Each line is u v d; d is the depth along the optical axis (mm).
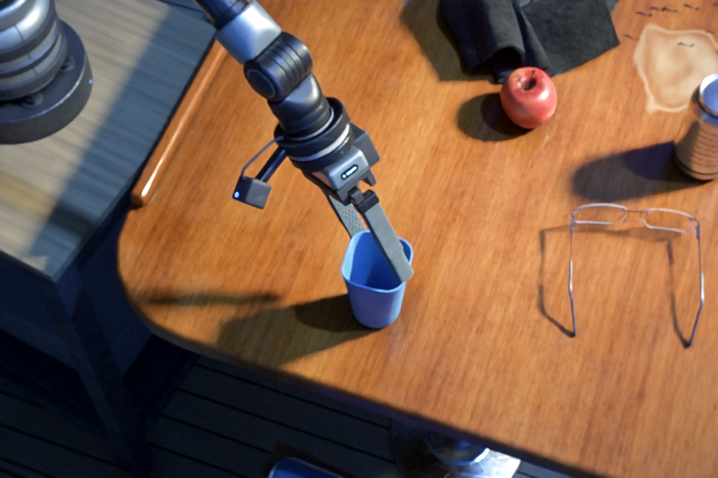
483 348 1228
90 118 1471
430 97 1399
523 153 1357
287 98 1038
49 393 1852
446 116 1384
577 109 1390
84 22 1553
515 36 1378
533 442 1174
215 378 2016
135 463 1856
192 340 1235
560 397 1199
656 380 1209
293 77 1028
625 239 1296
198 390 2004
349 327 1240
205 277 1272
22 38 1344
